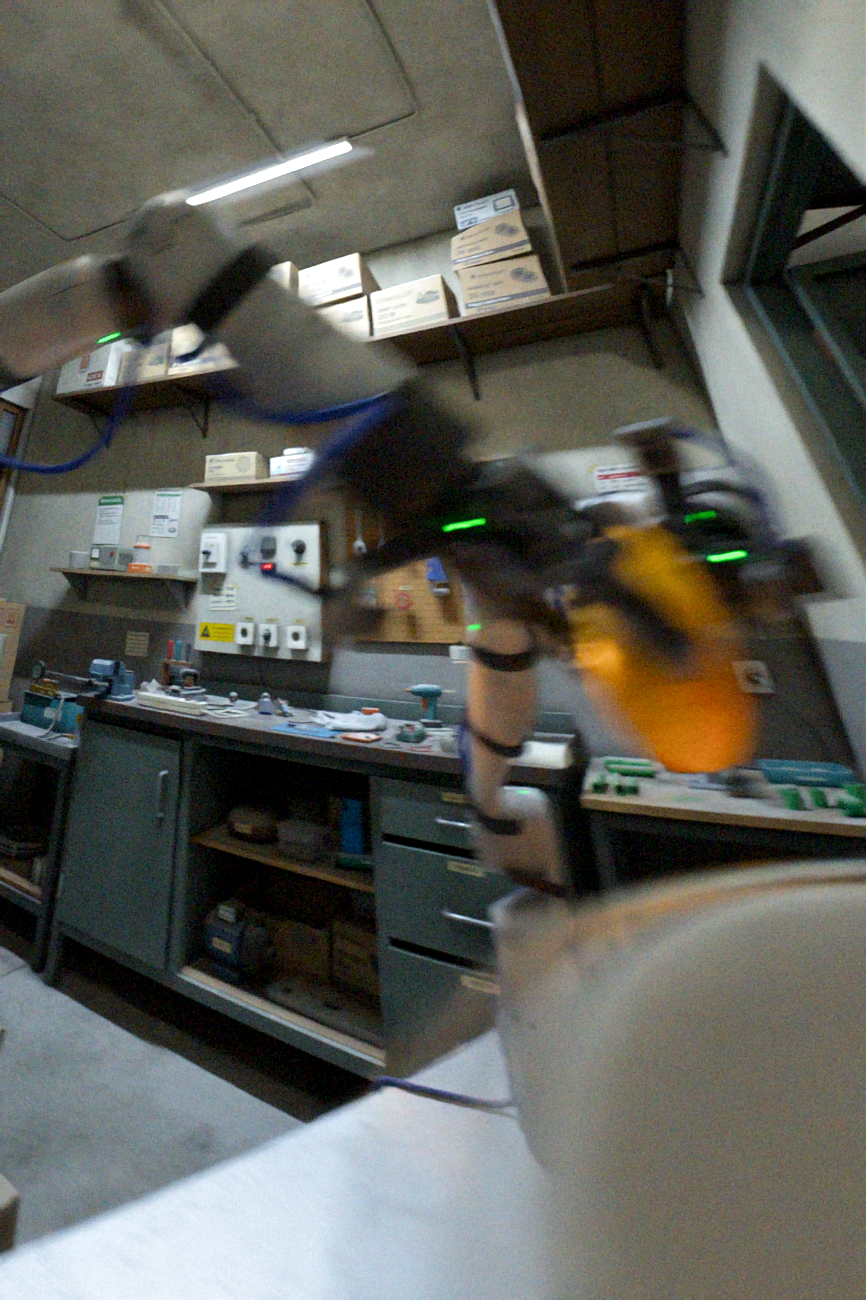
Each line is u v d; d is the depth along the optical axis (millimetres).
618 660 208
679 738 184
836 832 982
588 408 2227
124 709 1940
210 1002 1341
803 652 1490
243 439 3055
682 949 102
